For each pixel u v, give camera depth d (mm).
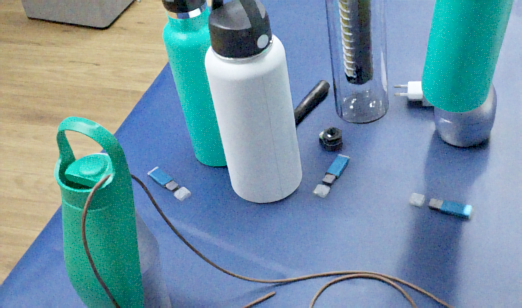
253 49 849
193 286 898
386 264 883
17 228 2003
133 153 1093
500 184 951
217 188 1013
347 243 914
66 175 742
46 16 2735
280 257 912
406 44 1194
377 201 957
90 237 741
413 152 1012
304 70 1181
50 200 2065
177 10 902
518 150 990
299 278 881
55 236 994
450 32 775
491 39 773
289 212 964
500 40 787
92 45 2607
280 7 1325
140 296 787
